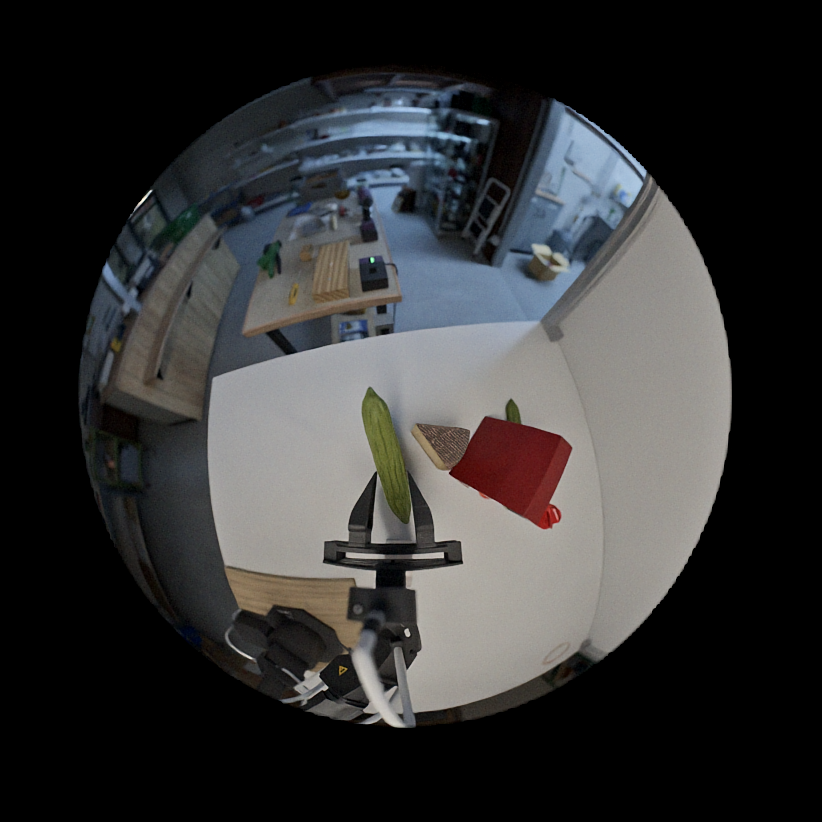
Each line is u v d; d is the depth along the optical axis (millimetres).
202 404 1231
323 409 433
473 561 339
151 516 822
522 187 954
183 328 1012
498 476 313
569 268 2033
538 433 313
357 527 183
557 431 432
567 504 373
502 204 1226
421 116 1447
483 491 313
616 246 205
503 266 1857
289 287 636
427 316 1567
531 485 266
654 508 189
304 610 265
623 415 317
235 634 574
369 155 1962
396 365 470
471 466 367
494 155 982
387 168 2542
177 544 815
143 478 940
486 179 1277
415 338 495
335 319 1286
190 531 904
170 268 730
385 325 741
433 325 1542
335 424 424
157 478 990
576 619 236
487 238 1716
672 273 108
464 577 326
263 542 328
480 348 494
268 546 327
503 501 278
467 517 371
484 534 359
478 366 477
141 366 598
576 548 331
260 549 321
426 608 299
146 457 1027
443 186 1351
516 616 278
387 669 80
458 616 290
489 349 494
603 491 370
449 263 1805
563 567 317
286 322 604
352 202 884
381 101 1067
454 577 327
